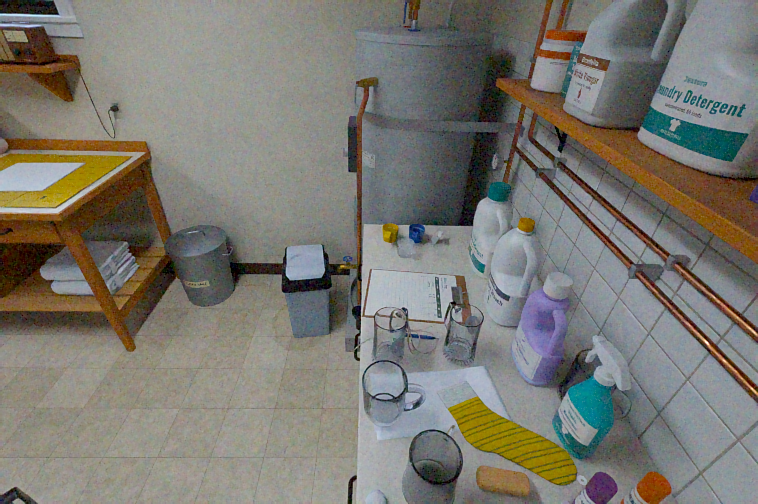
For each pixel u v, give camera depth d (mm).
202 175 2185
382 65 1333
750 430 554
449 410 808
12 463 1531
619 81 626
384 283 1166
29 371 1901
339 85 1911
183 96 1931
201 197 2268
